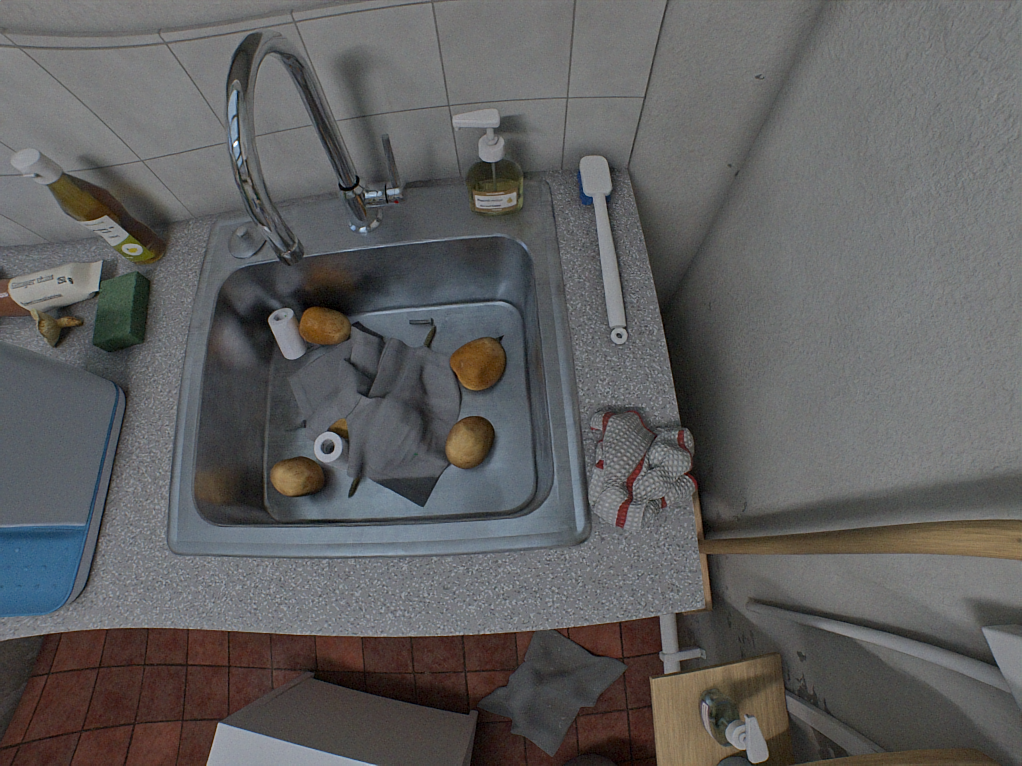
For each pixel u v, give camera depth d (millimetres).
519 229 672
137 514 542
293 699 1044
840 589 533
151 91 475
